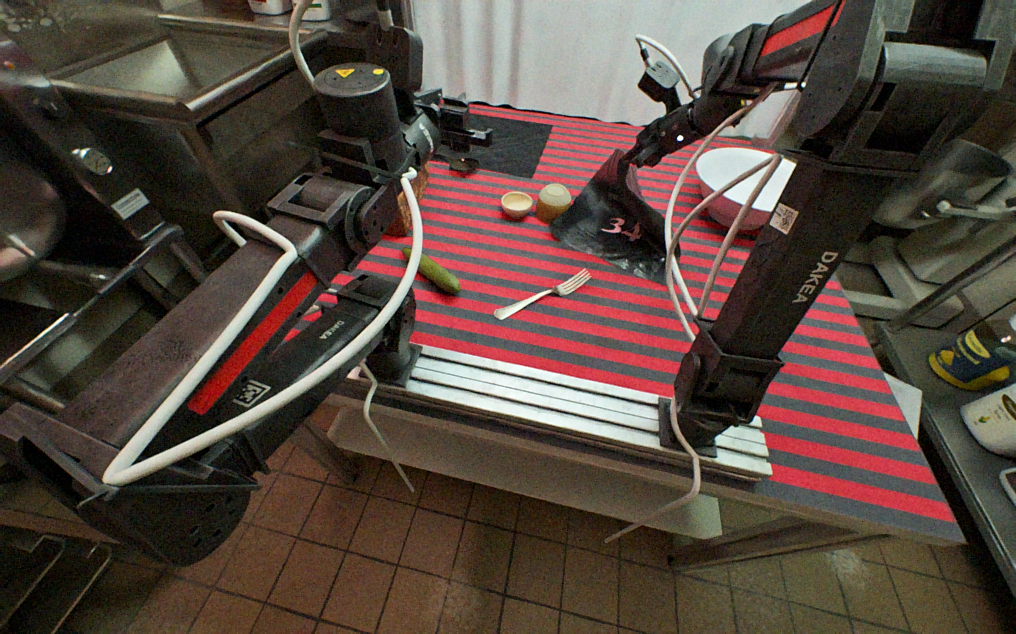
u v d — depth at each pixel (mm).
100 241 1035
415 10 1022
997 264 1059
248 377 258
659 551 1093
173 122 862
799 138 298
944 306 1562
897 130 246
